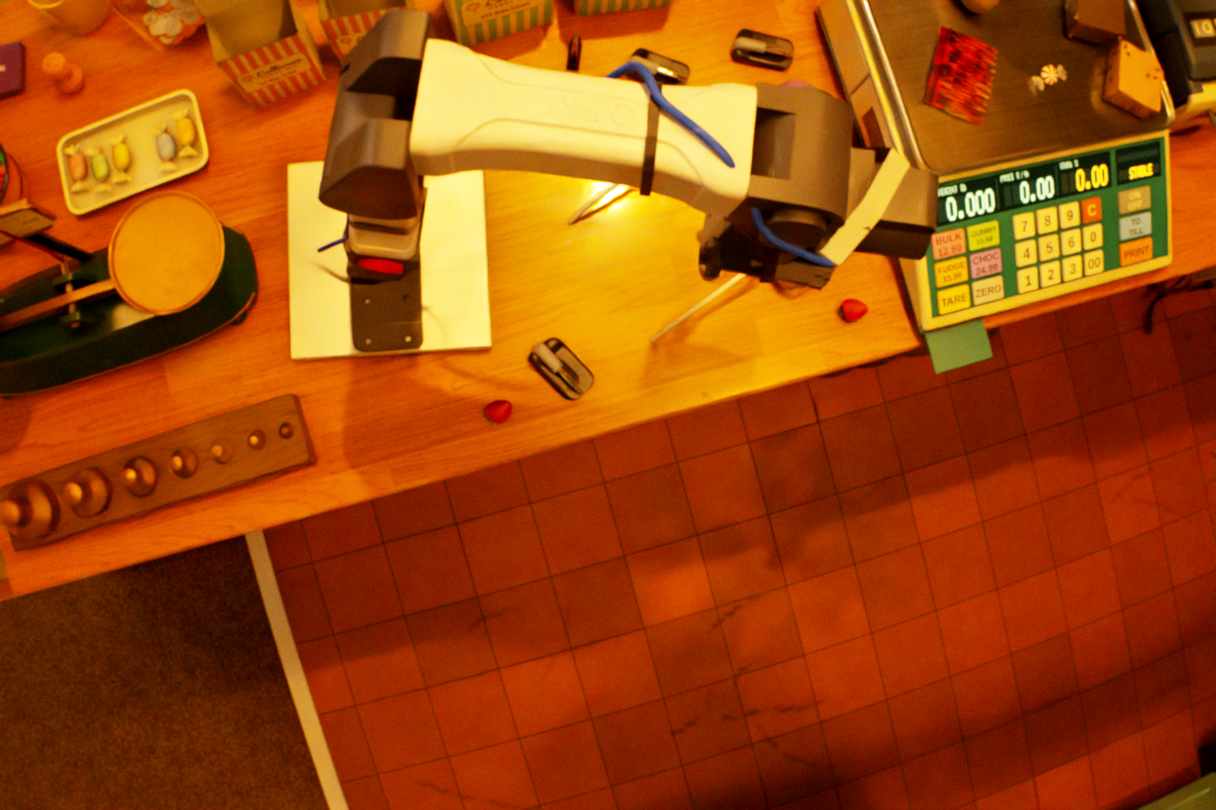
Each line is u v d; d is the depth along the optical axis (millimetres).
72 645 1794
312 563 1831
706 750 1871
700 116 482
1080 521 1931
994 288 934
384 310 911
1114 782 1927
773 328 962
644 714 1865
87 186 913
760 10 969
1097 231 929
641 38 960
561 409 947
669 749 1866
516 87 472
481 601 1850
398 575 1841
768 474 1890
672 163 482
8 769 1776
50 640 1791
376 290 911
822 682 1888
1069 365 1937
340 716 1827
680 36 963
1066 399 1935
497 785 1843
